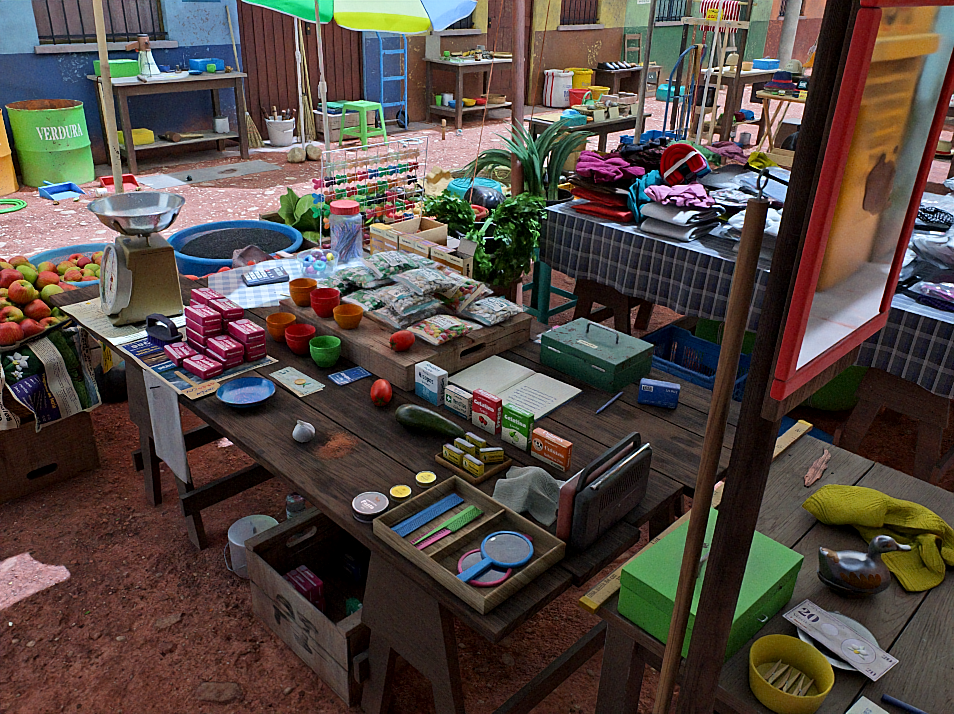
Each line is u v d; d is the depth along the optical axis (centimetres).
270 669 210.6
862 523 144.4
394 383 206.7
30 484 273.9
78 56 661.2
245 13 757.9
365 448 180.3
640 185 327.2
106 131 628.6
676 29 1259.3
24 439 267.1
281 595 209.7
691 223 311.9
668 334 363.8
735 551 97.0
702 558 122.7
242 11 754.3
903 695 115.5
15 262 278.2
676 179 329.9
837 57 72.1
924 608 131.6
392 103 868.6
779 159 748.2
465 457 171.1
